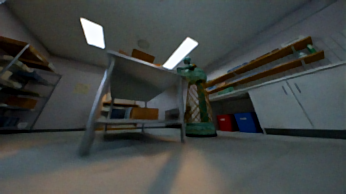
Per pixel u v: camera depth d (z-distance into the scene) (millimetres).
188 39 2116
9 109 1763
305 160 356
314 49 1229
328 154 419
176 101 4293
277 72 1607
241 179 240
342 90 814
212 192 196
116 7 1539
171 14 1646
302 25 1501
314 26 1398
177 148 551
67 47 2320
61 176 263
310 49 1256
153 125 3342
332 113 830
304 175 255
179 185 219
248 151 477
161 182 231
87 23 1759
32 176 265
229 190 202
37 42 2108
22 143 759
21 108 1666
